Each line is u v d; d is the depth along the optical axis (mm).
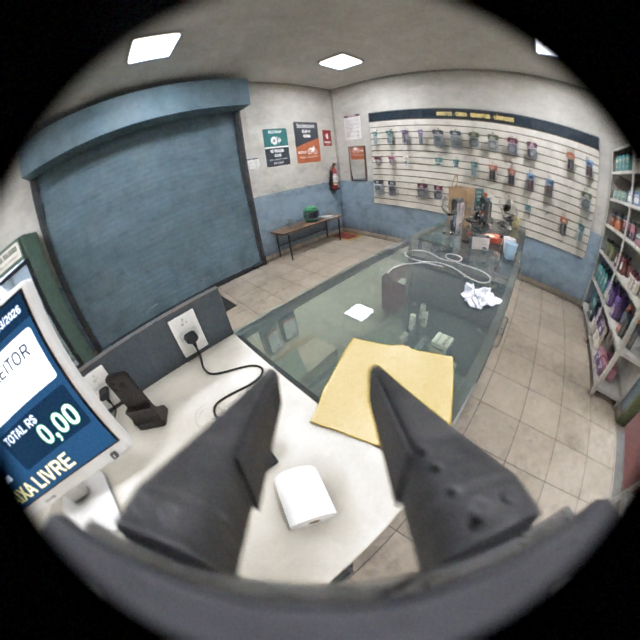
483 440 1163
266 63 1633
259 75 1944
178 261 2634
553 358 1515
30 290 146
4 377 114
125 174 1720
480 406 1356
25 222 978
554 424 1074
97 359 404
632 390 741
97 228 1733
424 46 1197
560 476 789
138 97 1171
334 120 3287
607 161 905
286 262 3541
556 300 2172
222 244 2988
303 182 3504
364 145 3250
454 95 1867
